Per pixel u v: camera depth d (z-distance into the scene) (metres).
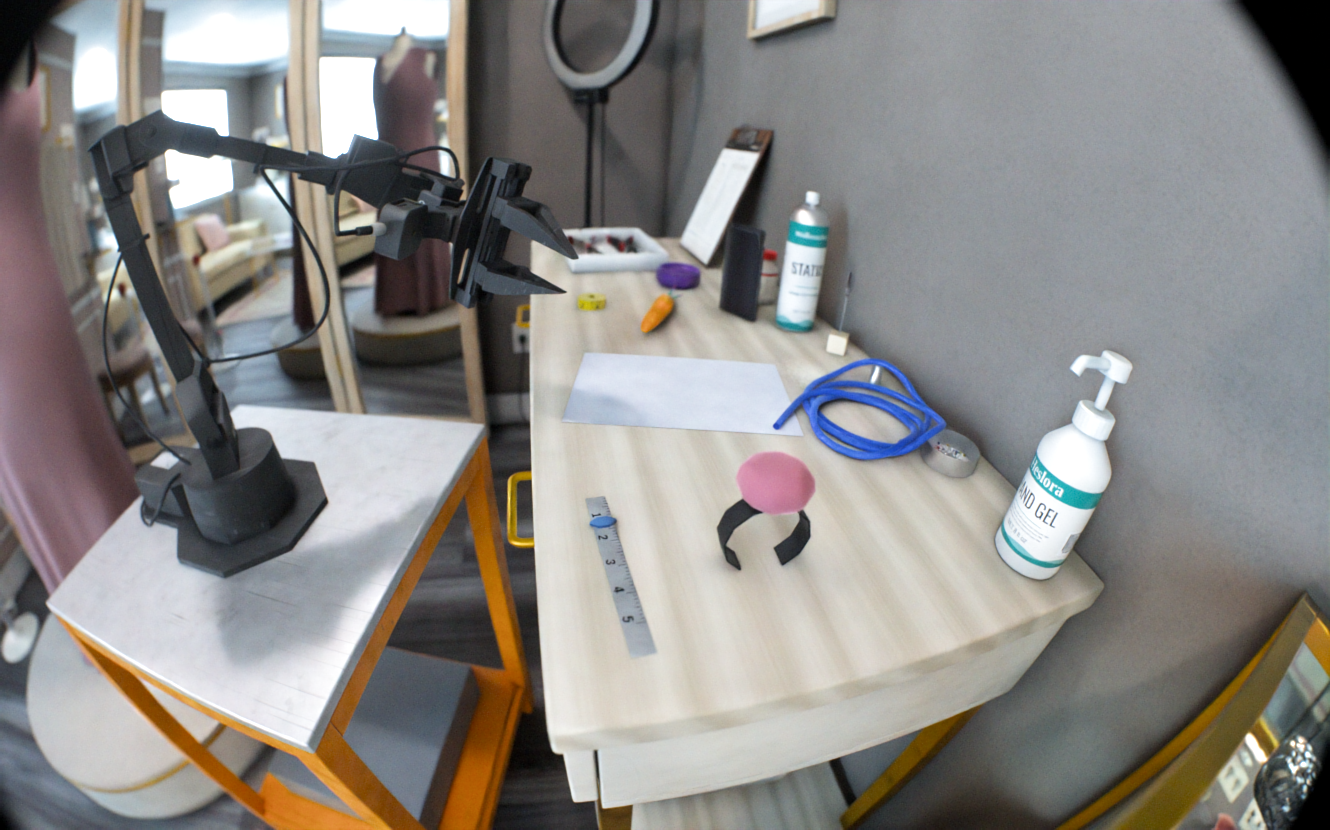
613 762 0.309
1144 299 0.288
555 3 1.195
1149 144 0.241
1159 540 0.289
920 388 0.607
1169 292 0.262
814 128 0.757
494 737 0.893
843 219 0.727
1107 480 0.295
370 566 0.475
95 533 0.668
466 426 0.697
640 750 0.304
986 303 0.477
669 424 0.519
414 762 0.736
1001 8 0.334
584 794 0.340
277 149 0.363
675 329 0.737
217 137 0.316
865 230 0.677
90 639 0.340
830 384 0.602
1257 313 0.185
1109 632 0.333
